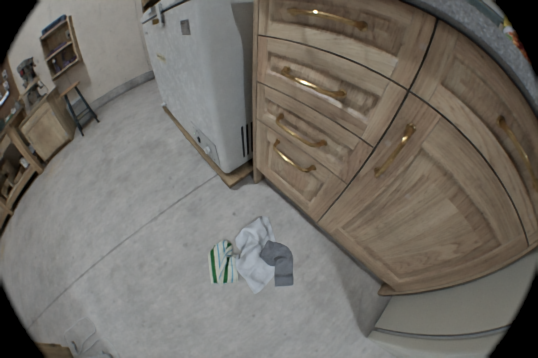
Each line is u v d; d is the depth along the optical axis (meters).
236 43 0.423
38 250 0.373
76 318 0.274
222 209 0.827
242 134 0.748
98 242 0.613
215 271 0.642
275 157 0.627
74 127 1.247
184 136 1.148
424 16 0.093
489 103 0.077
